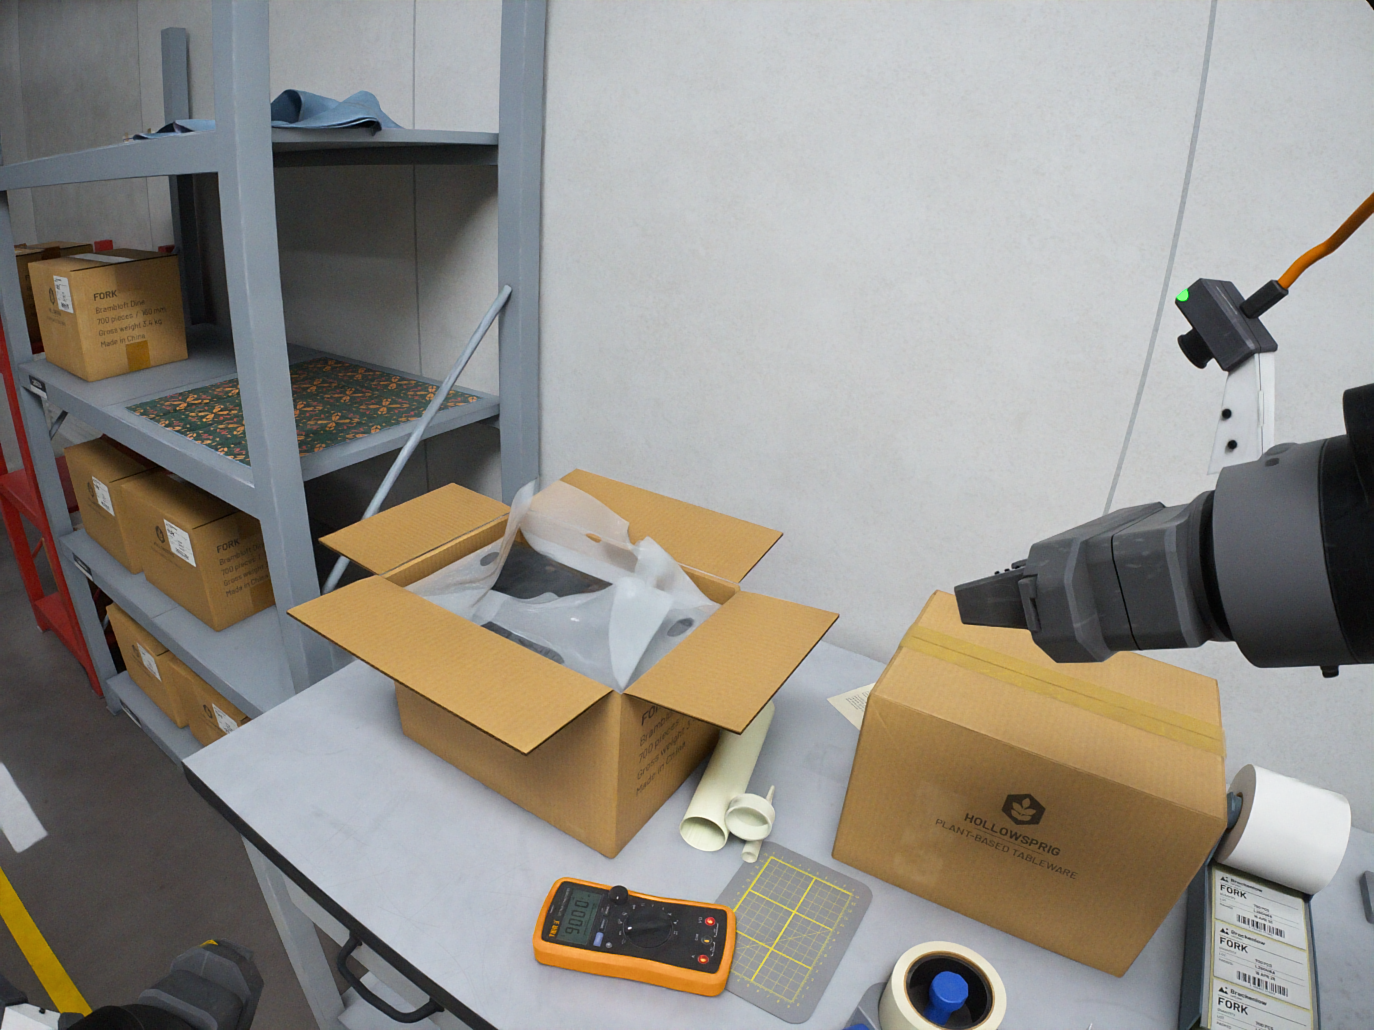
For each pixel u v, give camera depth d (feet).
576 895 2.195
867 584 3.581
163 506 4.332
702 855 2.502
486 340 4.372
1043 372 2.838
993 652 2.402
